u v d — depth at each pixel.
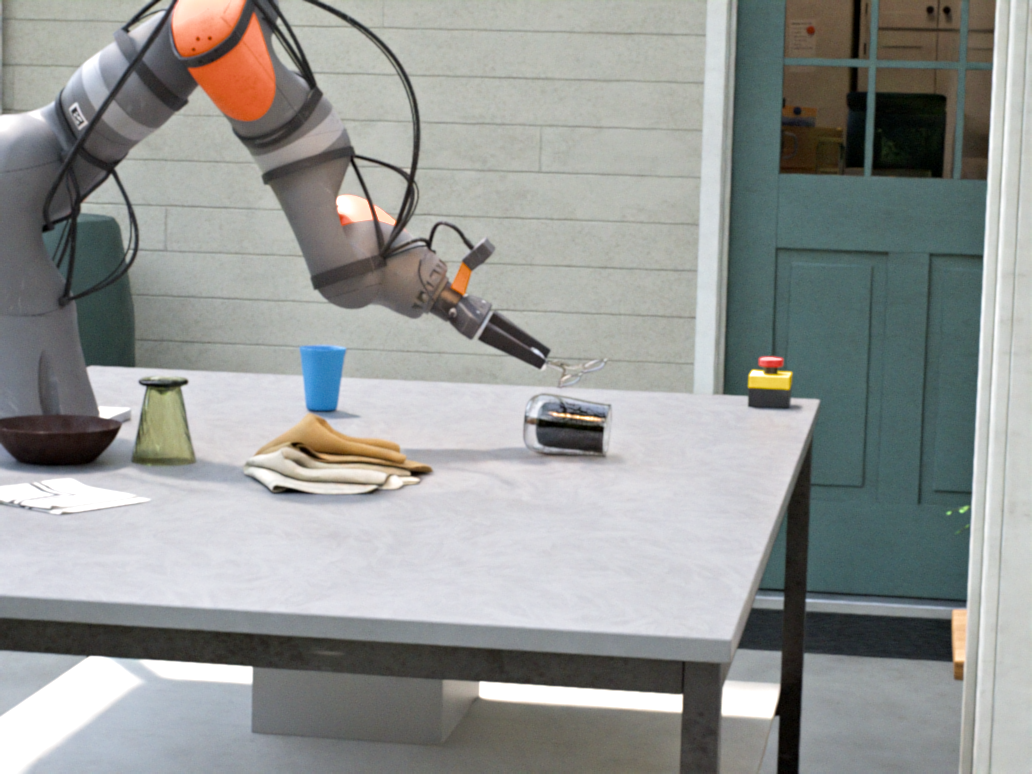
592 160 6.165
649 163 6.144
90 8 6.325
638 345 6.201
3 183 3.603
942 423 6.175
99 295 5.866
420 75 6.209
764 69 6.139
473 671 2.510
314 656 2.535
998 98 3.422
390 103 6.230
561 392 4.318
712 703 2.473
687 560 2.847
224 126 6.305
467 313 3.639
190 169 6.332
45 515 3.024
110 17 6.319
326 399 3.988
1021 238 2.728
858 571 6.246
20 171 3.612
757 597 6.218
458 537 2.951
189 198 6.341
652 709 4.173
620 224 6.173
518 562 2.810
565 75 6.152
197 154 6.325
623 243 6.177
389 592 2.631
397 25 6.204
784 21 6.117
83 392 3.716
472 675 2.510
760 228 6.186
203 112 6.309
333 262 3.594
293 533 2.949
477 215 6.228
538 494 3.267
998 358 2.752
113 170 3.660
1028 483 2.757
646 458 3.598
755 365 6.227
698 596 2.651
